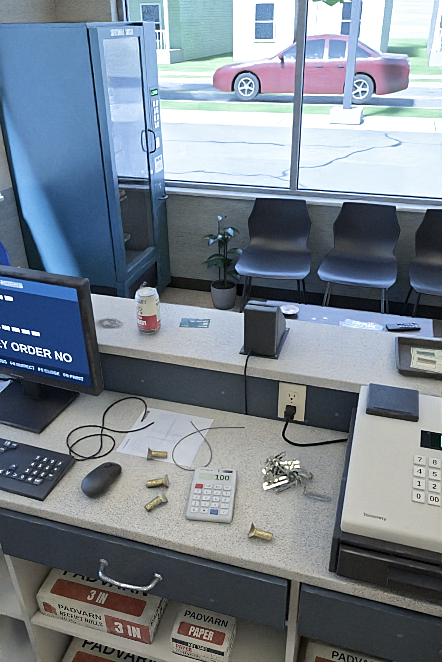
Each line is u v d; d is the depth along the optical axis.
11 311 1.377
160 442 1.411
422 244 3.508
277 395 1.447
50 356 1.403
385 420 1.181
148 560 1.179
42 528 1.236
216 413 1.513
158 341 1.519
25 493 1.251
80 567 1.267
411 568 0.984
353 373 1.372
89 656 1.676
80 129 3.109
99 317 1.645
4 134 3.262
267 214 3.714
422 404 1.227
